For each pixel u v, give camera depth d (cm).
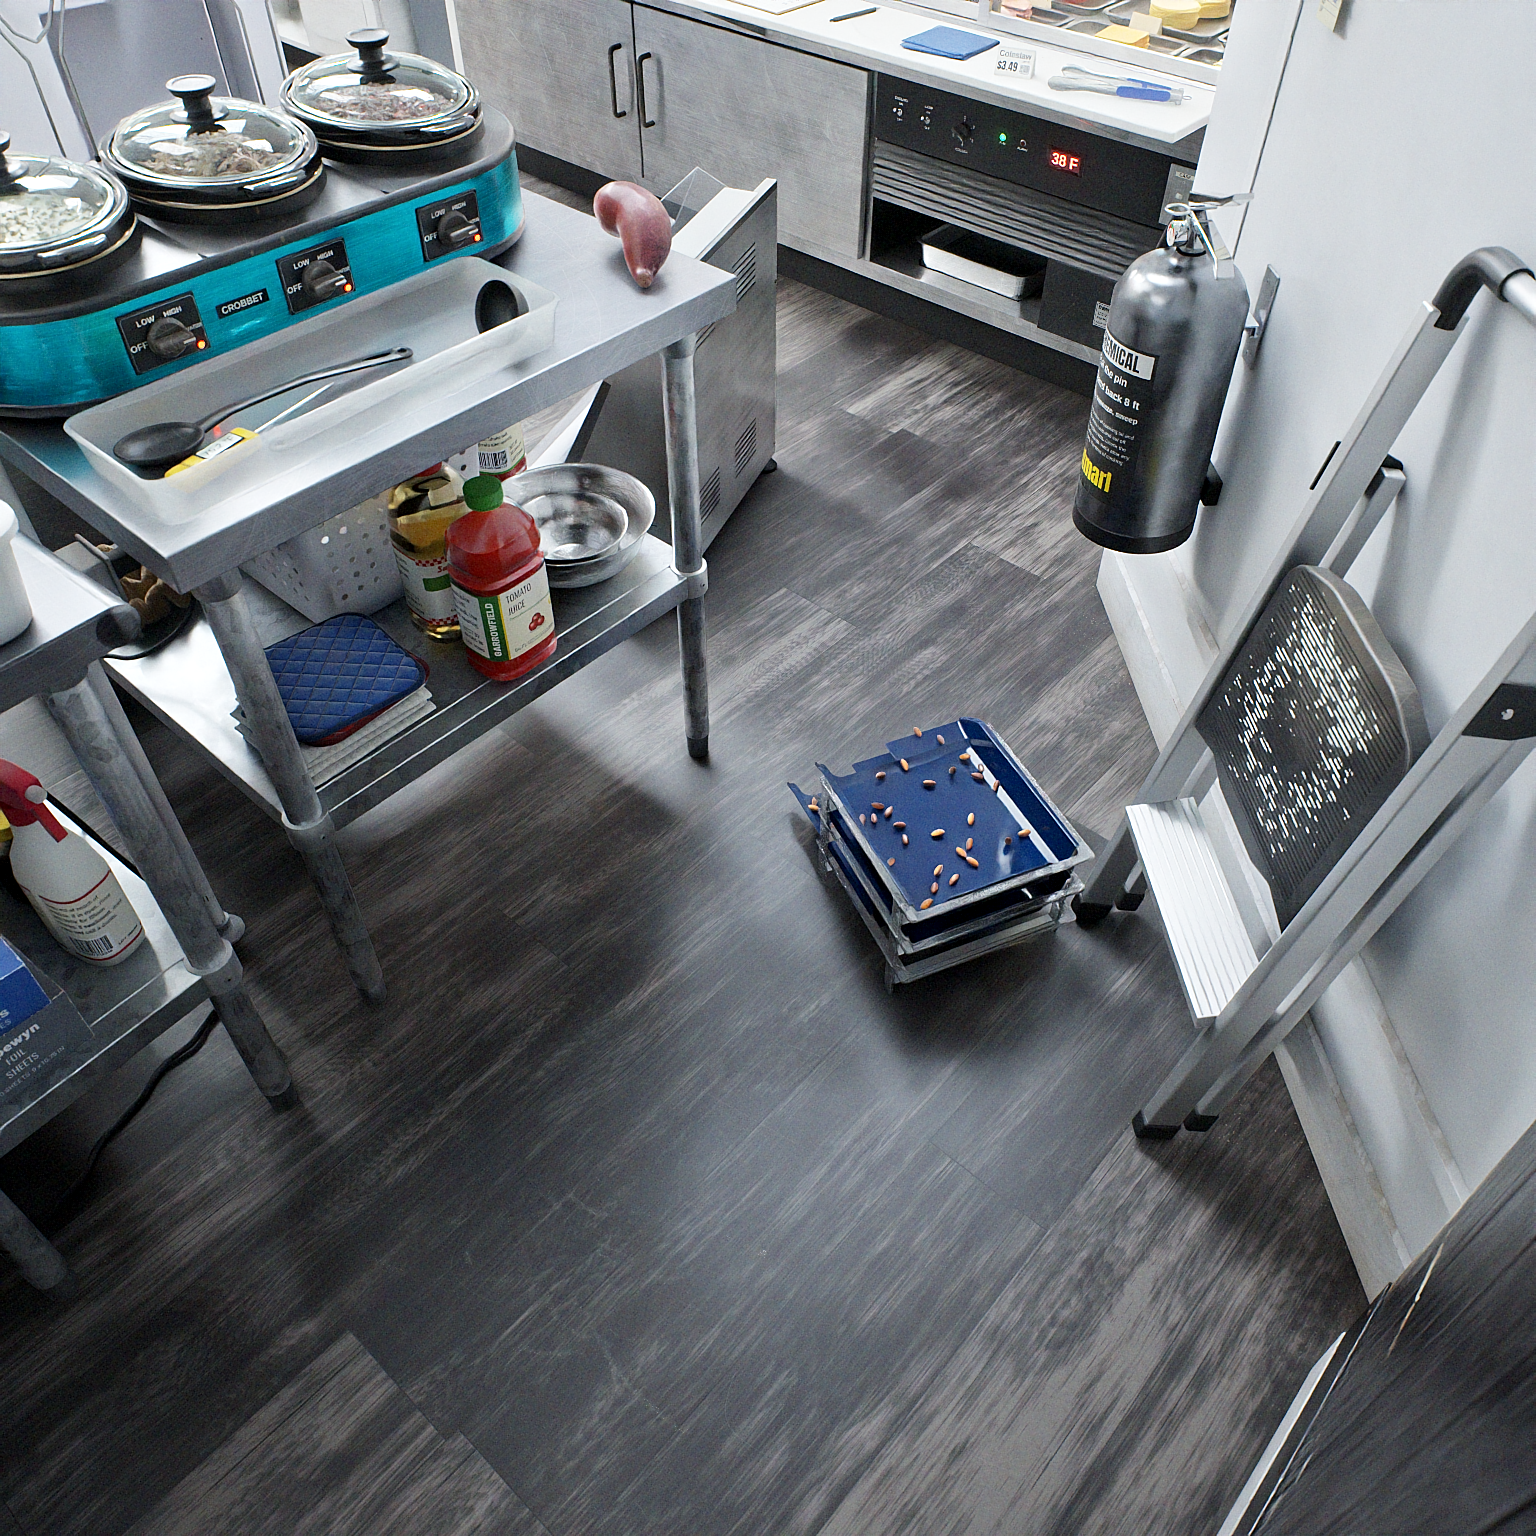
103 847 162.1
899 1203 158.8
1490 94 120.6
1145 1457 138.8
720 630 235.6
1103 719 219.4
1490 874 125.4
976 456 276.5
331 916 163.6
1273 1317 149.2
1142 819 169.7
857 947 185.9
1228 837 186.4
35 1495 135.9
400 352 139.9
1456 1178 132.0
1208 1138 165.0
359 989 175.9
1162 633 213.6
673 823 202.5
